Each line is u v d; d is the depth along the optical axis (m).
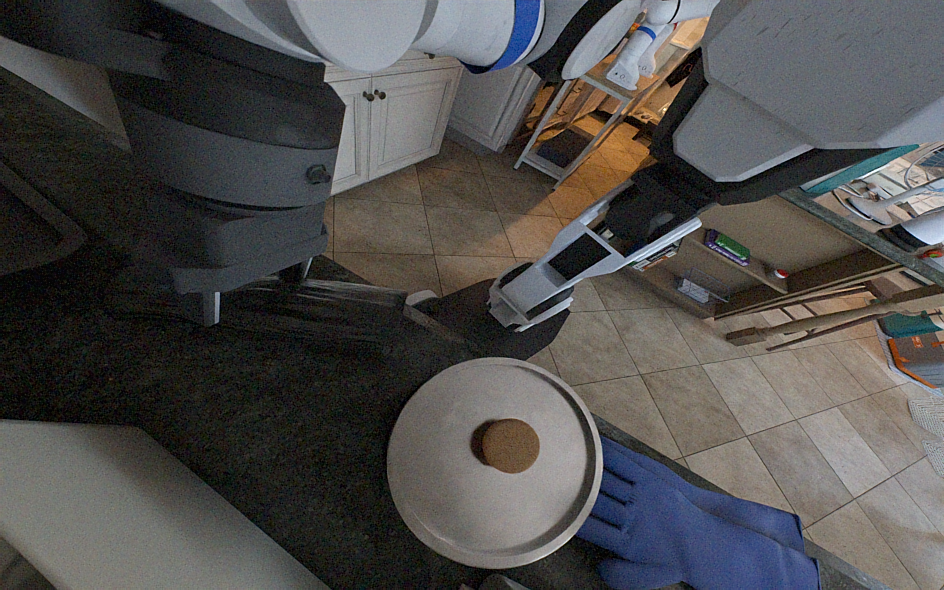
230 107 0.121
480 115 1.979
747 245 1.572
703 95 0.351
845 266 1.357
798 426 1.644
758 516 0.321
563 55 0.253
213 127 0.125
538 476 0.209
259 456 0.233
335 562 0.213
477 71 0.264
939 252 1.128
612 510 0.272
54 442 0.144
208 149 0.131
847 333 2.407
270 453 0.236
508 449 0.197
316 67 0.137
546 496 0.204
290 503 0.223
